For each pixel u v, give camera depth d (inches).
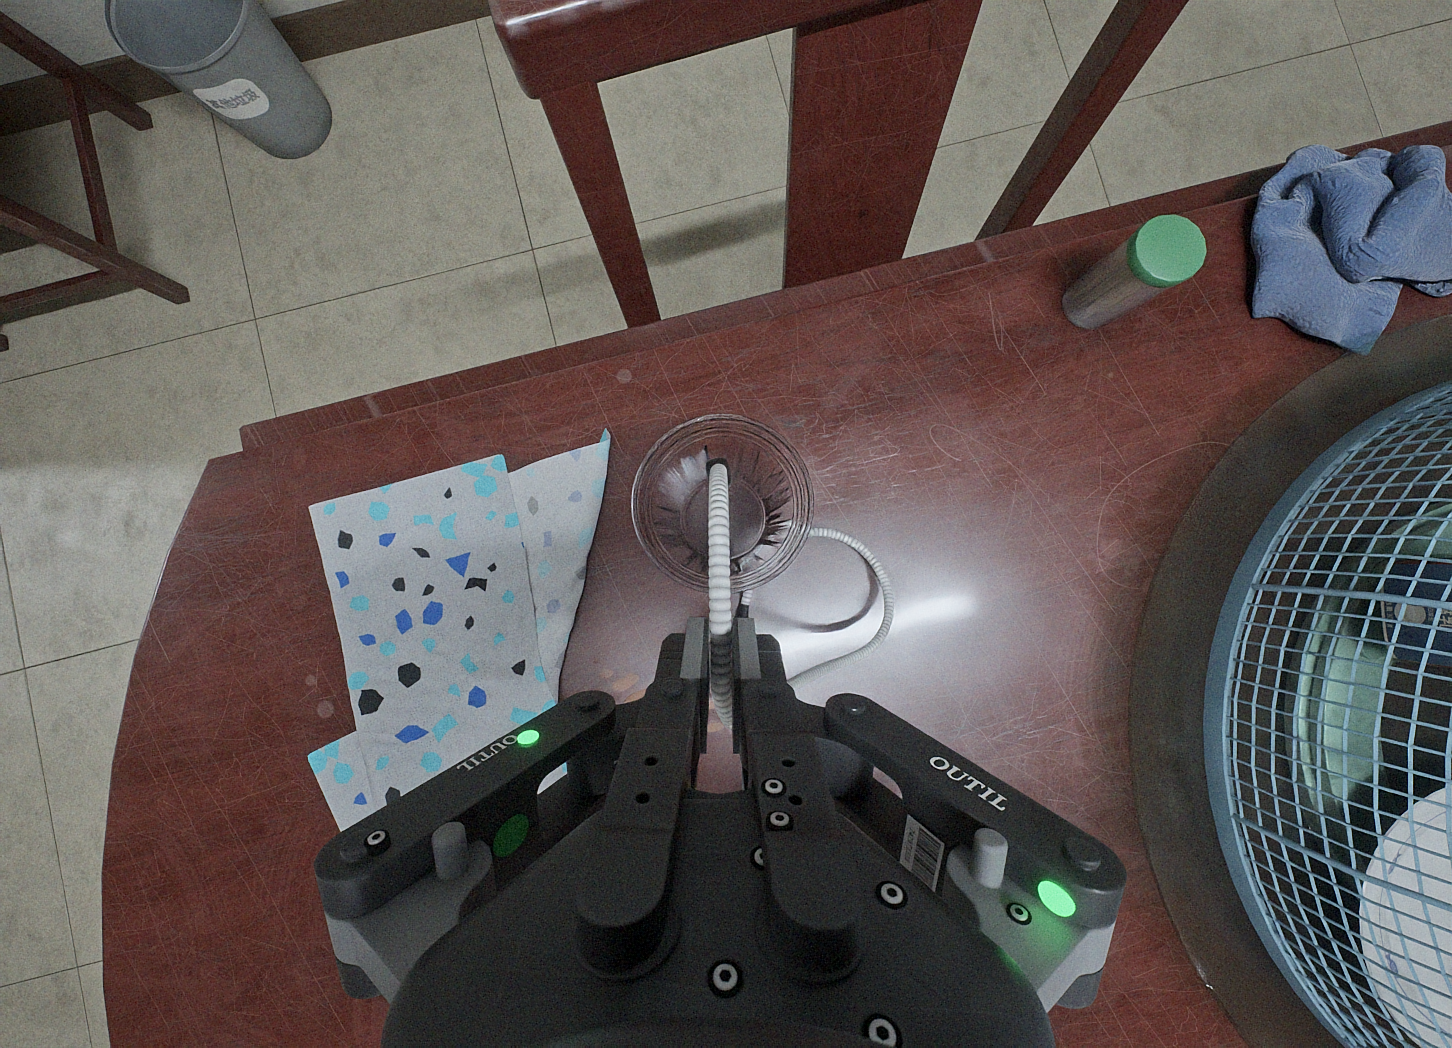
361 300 48.09
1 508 47.16
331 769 16.24
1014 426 16.77
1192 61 48.91
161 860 16.15
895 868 3.54
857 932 2.93
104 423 47.57
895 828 4.74
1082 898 3.38
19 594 46.68
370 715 15.68
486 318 47.90
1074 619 16.39
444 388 18.29
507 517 16.55
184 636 16.56
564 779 5.25
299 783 16.26
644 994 2.83
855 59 14.33
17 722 46.01
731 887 3.39
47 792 45.63
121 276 43.35
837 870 3.12
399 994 2.88
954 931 3.14
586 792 5.02
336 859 3.51
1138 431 16.74
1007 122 48.67
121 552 46.85
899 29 13.95
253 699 16.43
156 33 41.61
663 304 47.86
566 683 16.39
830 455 16.76
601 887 3.01
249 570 16.67
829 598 16.49
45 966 44.76
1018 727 16.21
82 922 44.96
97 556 46.84
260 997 15.89
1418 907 14.13
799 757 4.14
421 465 16.83
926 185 48.37
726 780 16.17
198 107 49.34
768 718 4.90
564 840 3.75
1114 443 16.72
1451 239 15.41
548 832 4.67
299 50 48.52
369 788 16.19
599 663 16.42
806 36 13.50
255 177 48.88
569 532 15.91
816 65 14.20
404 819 3.82
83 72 43.84
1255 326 16.91
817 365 16.94
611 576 16.58
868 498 16.67
